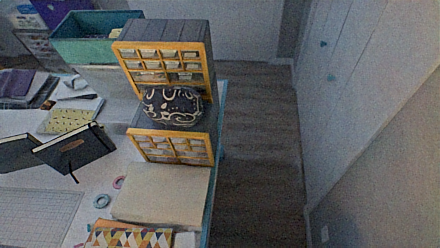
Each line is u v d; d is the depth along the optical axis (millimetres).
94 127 949
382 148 796
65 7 1907
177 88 767
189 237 854
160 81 913
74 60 992
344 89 1184
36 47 2346
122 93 1163
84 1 2068
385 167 773
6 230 905
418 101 635
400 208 687
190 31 815
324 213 1349
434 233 559
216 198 1844
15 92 1245
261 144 2122
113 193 987
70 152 965
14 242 880
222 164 2014
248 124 2253
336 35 1335
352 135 1066
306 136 1927
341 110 1210
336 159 1245
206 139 857
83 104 1280
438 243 545
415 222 623
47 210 947
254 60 2758
